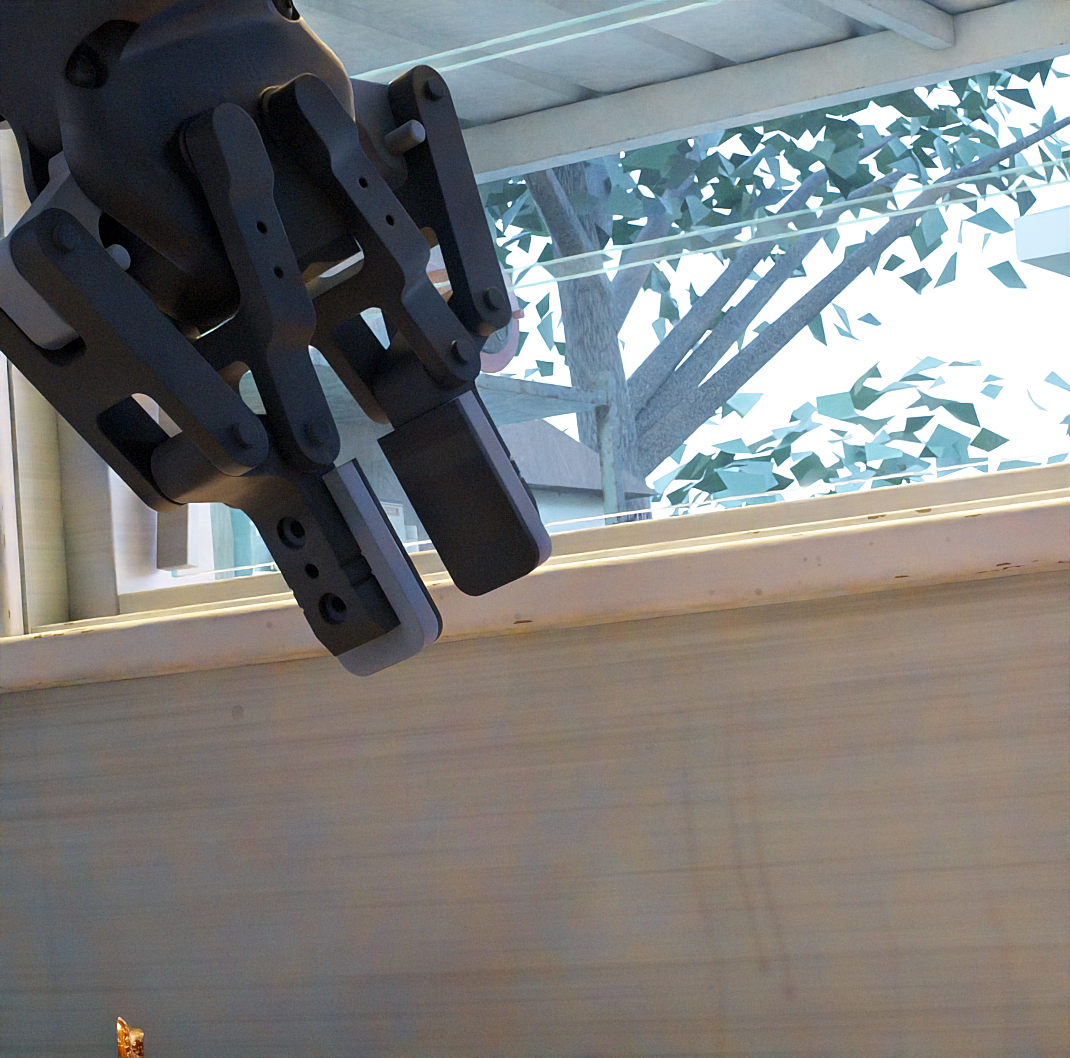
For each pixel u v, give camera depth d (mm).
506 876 1033
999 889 924
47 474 1193
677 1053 990
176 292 491
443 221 542
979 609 932
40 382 470
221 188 484
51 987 1158
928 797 940
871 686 953
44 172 481
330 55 531
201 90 497
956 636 936
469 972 1041
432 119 548
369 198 514
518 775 1032
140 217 477
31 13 472
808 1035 962
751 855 977
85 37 472
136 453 478
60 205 468
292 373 488
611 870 1008
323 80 512
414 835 1057
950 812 935
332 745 1080
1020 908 920
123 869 1137
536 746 1028
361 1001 1068
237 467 470
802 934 964
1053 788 915
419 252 521
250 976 1099
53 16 471
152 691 1132
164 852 1126
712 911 985
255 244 484
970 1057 928
